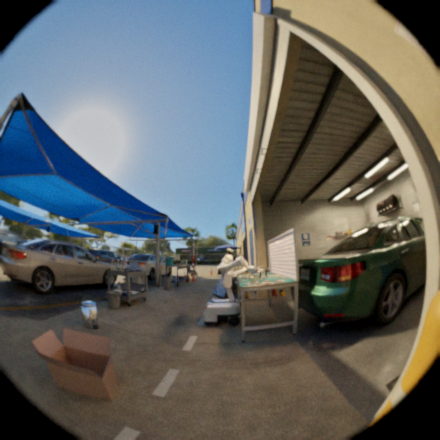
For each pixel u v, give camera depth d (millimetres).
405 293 969
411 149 225
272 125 1782
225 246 13877
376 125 1947
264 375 941
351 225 6274
